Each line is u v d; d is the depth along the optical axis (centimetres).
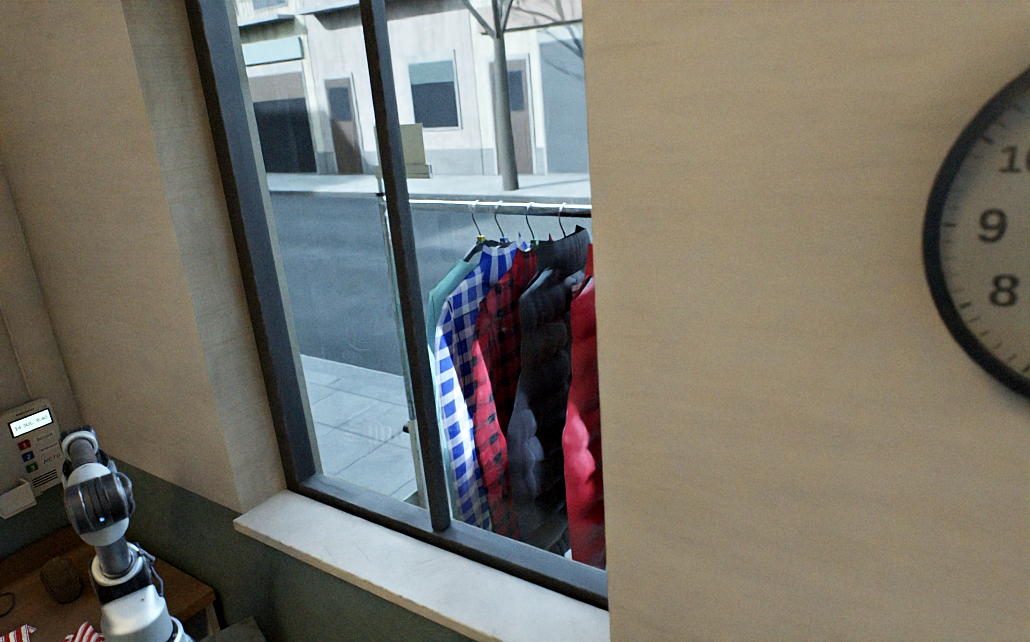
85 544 166.8
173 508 151.4
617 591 86.5
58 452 157.8
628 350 74.6
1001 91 46.6
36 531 159.4
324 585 125.7
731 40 59.2
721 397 70.3
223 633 135.7
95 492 87.1
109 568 100.0
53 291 150.7
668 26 61.7
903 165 55.0
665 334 71.5
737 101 60.5
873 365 61.1
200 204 119.6
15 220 148.6
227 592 149.6
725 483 73.1
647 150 66.4
